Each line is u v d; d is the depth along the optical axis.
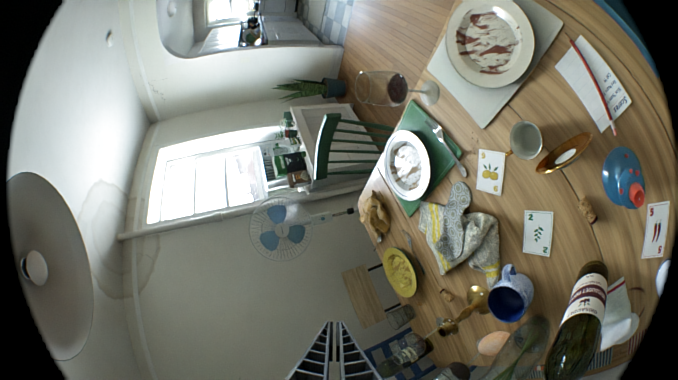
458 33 0.302
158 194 1.510
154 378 0.547
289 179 1.662
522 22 0.170
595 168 0.142
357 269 1.212
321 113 2.076
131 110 1.307
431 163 0.500
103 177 0.875
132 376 0.409
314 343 0.094
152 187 1.401
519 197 0.296
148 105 1.595
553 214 0.229
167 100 1.713
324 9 2.374
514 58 0.221
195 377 0.719
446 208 0.458
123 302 0.775
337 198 1.805
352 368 0.074
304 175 1.713
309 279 1.364
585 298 0.100
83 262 0.149
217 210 1.468
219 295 1.132
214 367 0.822
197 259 1.220
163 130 1.785
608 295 0.087
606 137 0.111
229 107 2.204
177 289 1.045
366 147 1.894
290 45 1.977
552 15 0.117
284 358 1.002
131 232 1.041
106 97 0.824
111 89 0.876
